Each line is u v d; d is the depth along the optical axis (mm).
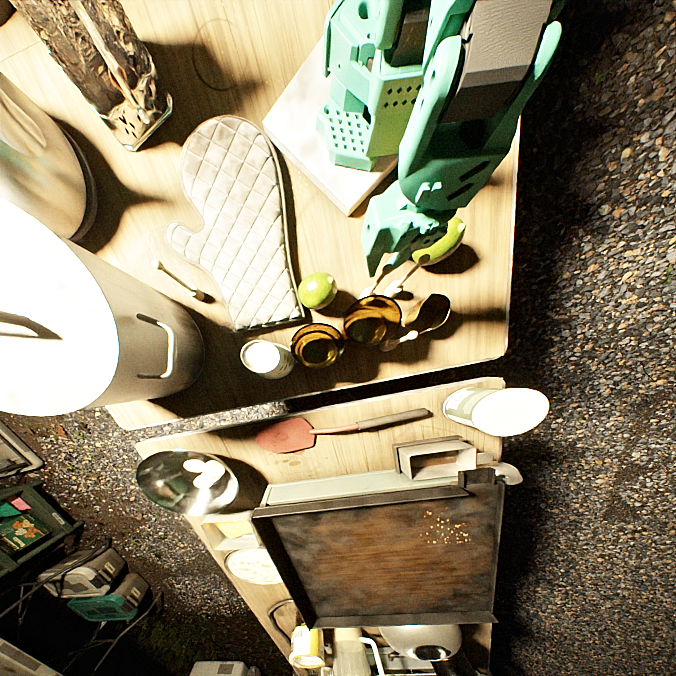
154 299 267
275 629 771
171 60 257
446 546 405
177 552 1765
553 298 911
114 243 335
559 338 973
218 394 429
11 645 1082
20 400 229
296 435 446
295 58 252
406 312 352
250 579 654
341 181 280
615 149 731
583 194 783
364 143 253
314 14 238
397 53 172
